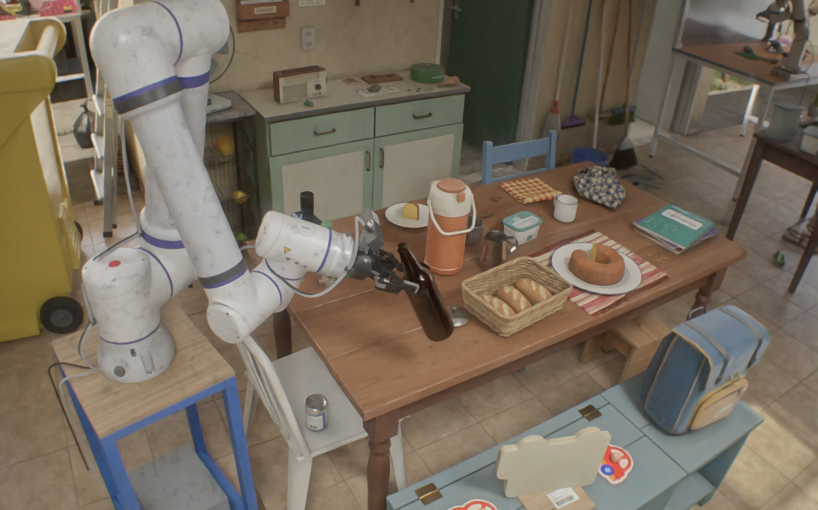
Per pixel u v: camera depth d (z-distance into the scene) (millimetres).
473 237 2040
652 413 1796
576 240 2119
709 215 4003
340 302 1777
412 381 1518
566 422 1819
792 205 4218
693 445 1743
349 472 2186
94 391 1399
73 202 3811
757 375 2668
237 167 3245
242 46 2959
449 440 2330
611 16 4108
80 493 2025
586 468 1575
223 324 1227
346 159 3121
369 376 1527
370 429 1564
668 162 4744
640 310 2001
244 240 3222
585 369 2688
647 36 4396
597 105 4290
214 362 1510
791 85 3848
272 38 3016
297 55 3132
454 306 1718
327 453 2256
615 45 4271
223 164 2926
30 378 2479
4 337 2608
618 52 4322
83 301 2950
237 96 2956
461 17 4477
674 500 2001
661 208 2368
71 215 3117
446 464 2231
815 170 2968
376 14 3236
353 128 3051
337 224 2152
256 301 1250
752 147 3976
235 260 1206
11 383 2445
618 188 2461
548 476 1562
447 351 1616
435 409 2465
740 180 4123
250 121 2820
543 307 1697
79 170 4216
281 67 3121
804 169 3020
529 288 1785
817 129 3034
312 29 3089
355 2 3140
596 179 2411
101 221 3617
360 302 1781
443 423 2402
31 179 2348
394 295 1816
